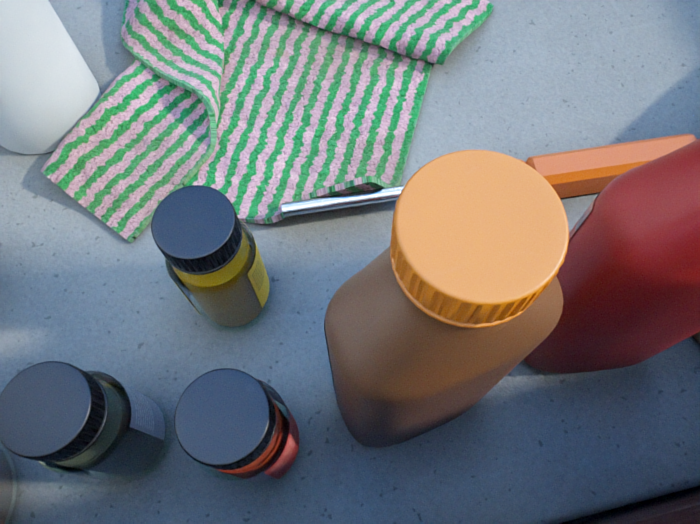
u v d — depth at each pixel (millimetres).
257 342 358
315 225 389
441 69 439
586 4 464
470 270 144
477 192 152
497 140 415
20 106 367
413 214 150
